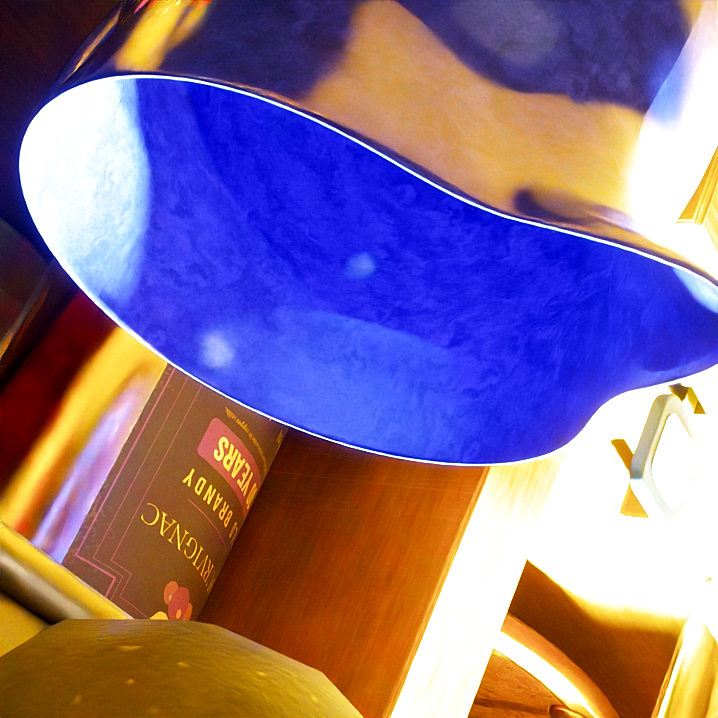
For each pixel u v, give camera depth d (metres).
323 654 0.448
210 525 0.425
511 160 0.208
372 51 0.211
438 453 0.275
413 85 0.209
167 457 0.415
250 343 0.288
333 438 0.283
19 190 0.505
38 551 0.061
